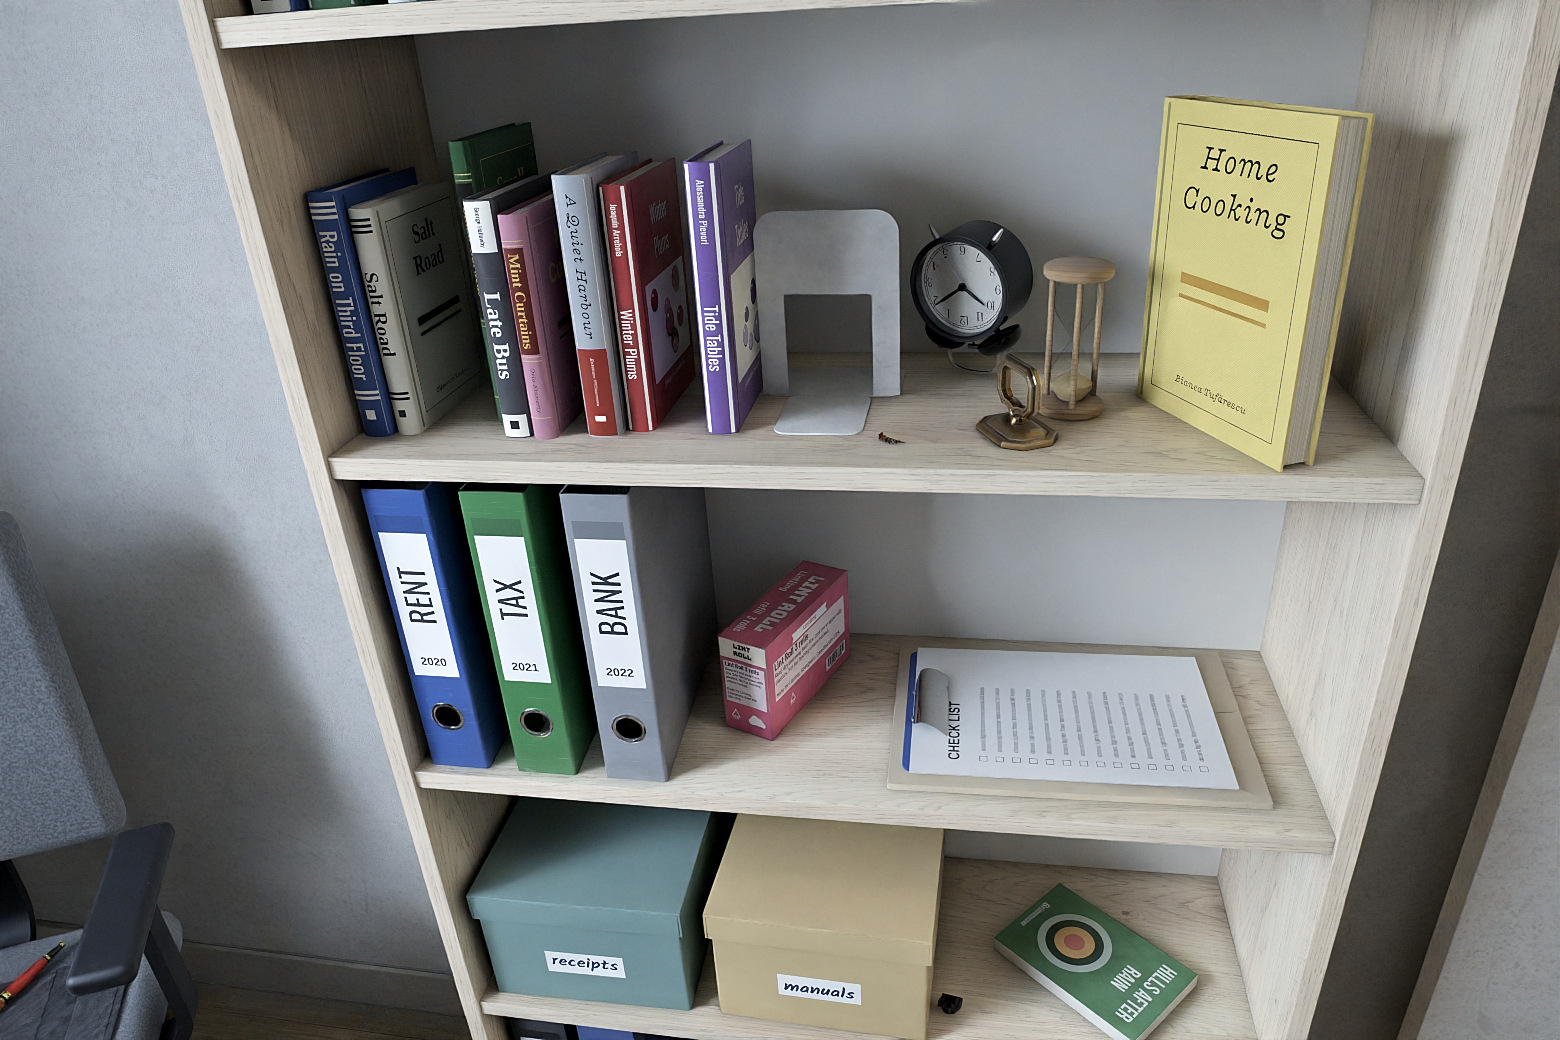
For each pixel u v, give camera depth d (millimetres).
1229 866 1234
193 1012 1190
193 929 1712
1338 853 886
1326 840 887
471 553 912
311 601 1341
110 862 1123
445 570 931
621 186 798
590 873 1140
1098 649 1144
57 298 1196
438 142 1031
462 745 1019
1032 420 853
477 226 812
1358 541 857
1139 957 1169
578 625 1014
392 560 929
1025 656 1132
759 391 960
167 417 1247
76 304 1196
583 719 1031
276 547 1310
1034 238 981
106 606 1407
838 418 890
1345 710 874
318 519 1279
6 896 1330
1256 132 712
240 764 1506
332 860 1569
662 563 971
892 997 1087
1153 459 785
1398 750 1179
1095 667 1106
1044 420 866
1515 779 1018
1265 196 715
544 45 973
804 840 1169
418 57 996
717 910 1084
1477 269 660
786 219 879
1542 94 609
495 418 940
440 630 957
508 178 894
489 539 902
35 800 1220
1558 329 947
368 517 913
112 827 1264
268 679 1418
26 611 1155
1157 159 931
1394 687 805
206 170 1094
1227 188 750
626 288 834
